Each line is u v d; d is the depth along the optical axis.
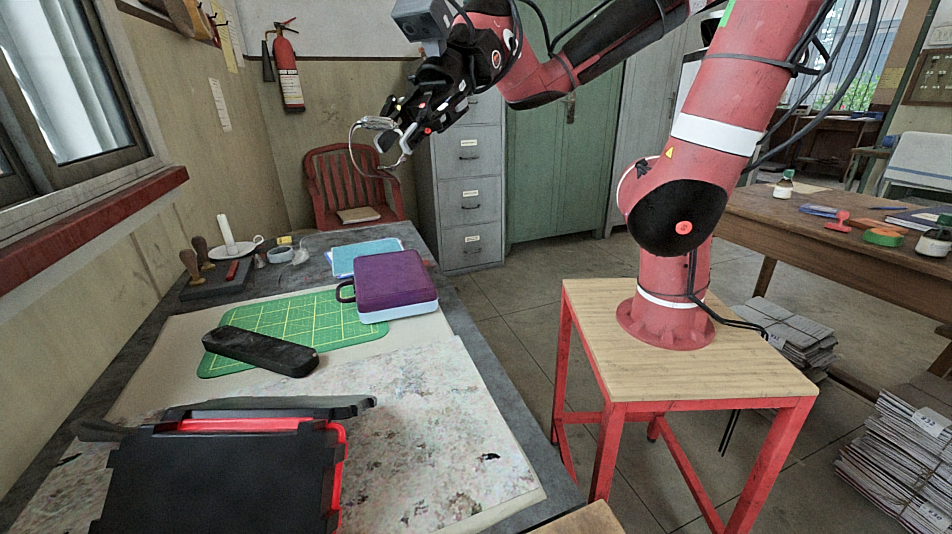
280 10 2.102
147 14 0.943
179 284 0.839
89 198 0.611
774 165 5.413
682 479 1.172
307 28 2.181
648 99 2.665
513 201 2.578
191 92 1.158
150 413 0.496
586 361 1.691
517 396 0.518
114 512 0.323
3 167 0.520
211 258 0.969
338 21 2.224
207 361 0.590
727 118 0.446
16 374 0.436
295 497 0.327
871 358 1.669
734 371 0.695
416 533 0.357
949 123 2.489
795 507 1.084
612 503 1.109
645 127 2.751
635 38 0.579
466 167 2.230
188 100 1.123
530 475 0.410
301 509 0.324
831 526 1.033
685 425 1.360
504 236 2.663
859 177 4.771
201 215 1.073
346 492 0.395
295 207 2.538
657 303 0.769
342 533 0.358
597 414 1.251
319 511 0.324
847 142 4.860
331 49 2.266
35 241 0.461
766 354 0.737
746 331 0.807
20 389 0.437
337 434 0.367
